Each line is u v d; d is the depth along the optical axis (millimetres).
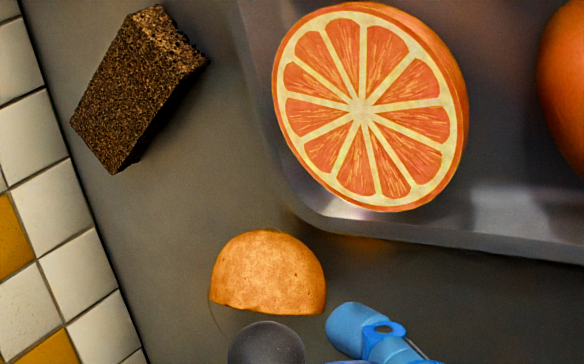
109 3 334
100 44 356
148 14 303
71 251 442
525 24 198
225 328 416
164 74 305
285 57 230
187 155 357
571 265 236
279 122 248
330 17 208
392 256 299
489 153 237
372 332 244
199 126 339
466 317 287
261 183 331
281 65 233
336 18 207
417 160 216
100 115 352
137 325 488
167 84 307
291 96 238
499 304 271
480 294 275
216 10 291
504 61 212
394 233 256
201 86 323
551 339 259
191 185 368
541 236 213
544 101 187
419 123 208
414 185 222
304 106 236
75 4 352
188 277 414
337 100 225
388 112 214
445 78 193
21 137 402
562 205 220
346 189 244
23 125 402
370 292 320
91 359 465
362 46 207
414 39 192
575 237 205
